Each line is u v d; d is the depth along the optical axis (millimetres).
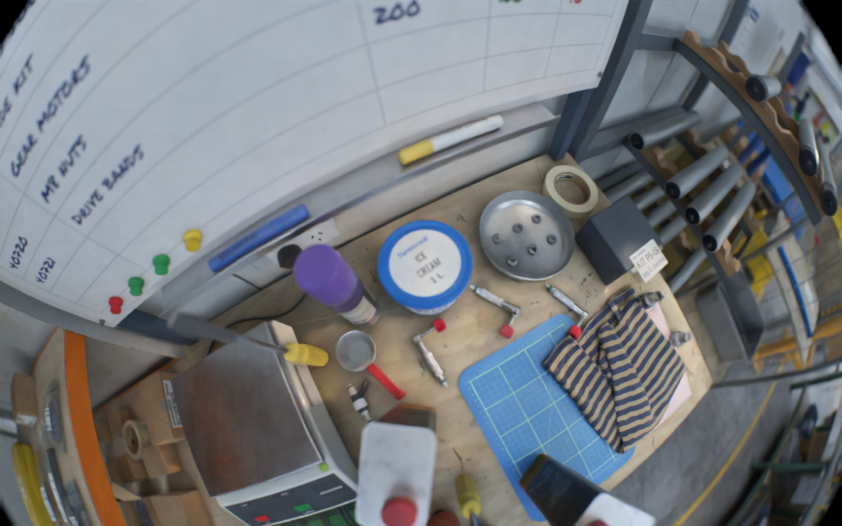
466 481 332
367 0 155
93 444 177
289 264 410
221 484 296
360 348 449
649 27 268
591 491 200
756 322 820
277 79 183
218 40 127
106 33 59
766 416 821
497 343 433
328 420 387
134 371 505
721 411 972
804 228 1205
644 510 880
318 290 276
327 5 146
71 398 175
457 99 293
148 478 416
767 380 539
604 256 415
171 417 413
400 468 220
